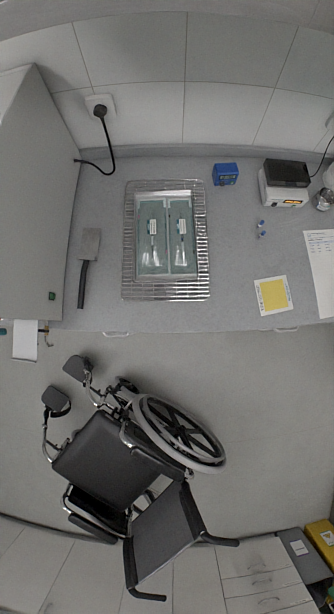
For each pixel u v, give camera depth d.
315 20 0.152
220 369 1.457
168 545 0.519
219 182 0.763
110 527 0.691
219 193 0.781
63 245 0.681
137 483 0.831
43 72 0.464
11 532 0.877
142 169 0.805
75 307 0.679
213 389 1.422
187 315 0.676
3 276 0.402
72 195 0.739
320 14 0.144
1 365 1.428
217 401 1.400
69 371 1.312
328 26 0.154
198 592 0.617
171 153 0.806
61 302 0.657
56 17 0.151
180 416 1.319
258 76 0.509
